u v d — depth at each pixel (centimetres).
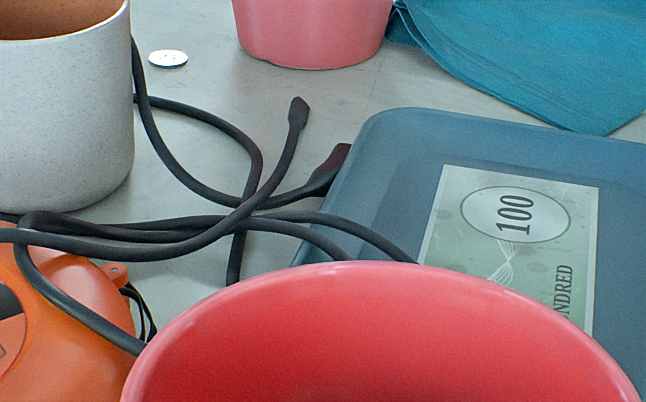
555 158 51.3
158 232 44.4
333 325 27.7
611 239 46.3
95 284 36.3
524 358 26.6
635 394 23.7
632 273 44.2
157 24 64.1
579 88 58.6
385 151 51.1
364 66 60.4
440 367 28.0
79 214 46.9
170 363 24.8
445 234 46.0
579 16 64.0
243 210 43.7
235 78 58.4
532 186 49.5
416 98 57.4
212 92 57.0
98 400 32.1
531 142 51.8
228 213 47.5
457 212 47.4
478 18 65.3
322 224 43.7
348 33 58.4
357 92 57.7
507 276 43.6
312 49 58.5
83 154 45.1
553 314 26.0
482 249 45.2
